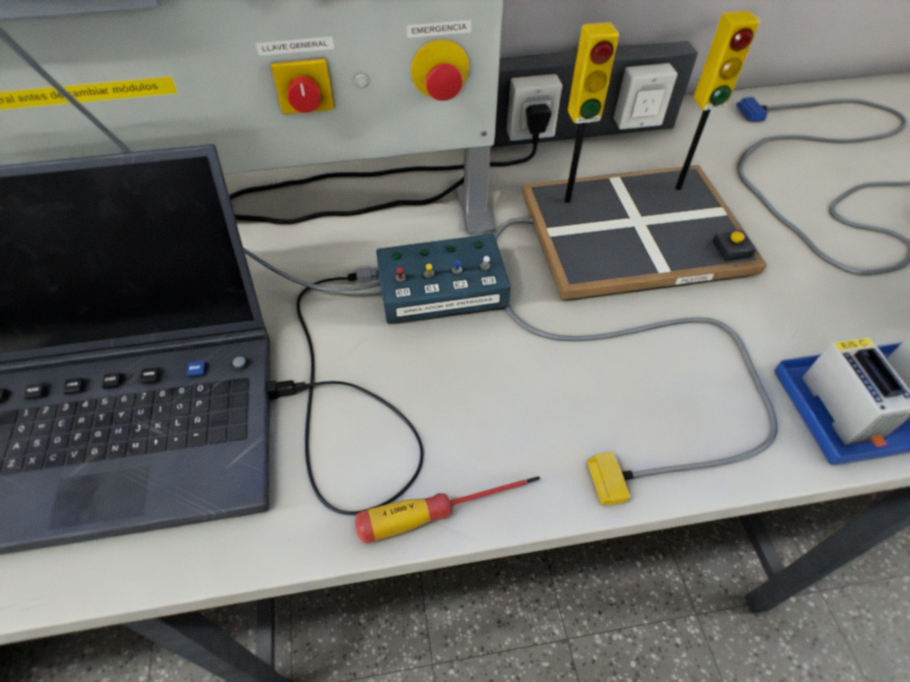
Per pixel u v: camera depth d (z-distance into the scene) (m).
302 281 0.781
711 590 1.390
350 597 1.385
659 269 0.796
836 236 0.868
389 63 0.675
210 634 0.849
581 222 0.852
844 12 1.023
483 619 1.355
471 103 0.731
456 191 0.930
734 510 0.632
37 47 0.602
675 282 0.798
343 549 0.600
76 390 0.682
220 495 0.614
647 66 0.924
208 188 0.626
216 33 0.620
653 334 0.761
